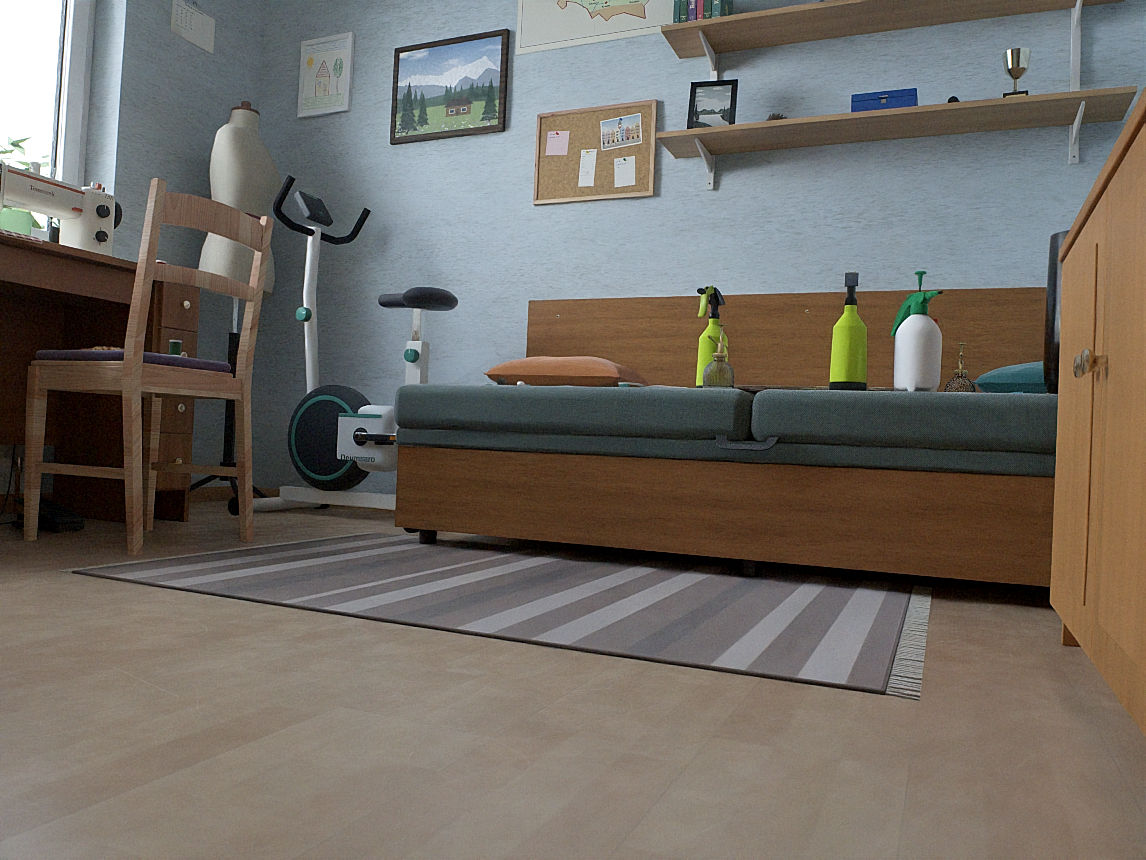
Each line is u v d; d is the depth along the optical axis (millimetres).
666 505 2039
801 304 2693
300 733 845
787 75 2747
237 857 591
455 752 814
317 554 2054
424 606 1483
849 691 1081
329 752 798
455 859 605
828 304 2660
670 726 918
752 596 1729
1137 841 670
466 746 832
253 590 1556
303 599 1495
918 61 2589
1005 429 1736
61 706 885
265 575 1723
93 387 2011
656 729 907
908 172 2594
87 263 2349
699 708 986
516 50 3140
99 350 2039
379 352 3351
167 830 625
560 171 3046
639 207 2937
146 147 3132
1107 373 982
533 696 1006
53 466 2063
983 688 1117
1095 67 2398
